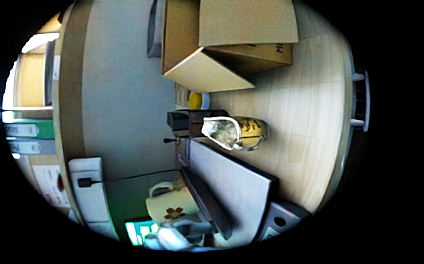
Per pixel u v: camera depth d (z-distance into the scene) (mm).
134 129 757
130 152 758
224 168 322
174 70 284
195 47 375
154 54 622
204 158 406
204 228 130
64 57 424
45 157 594
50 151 417
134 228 600
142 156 781
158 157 811
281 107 251
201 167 423
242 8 151
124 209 766
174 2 343
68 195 428
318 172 190
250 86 215
